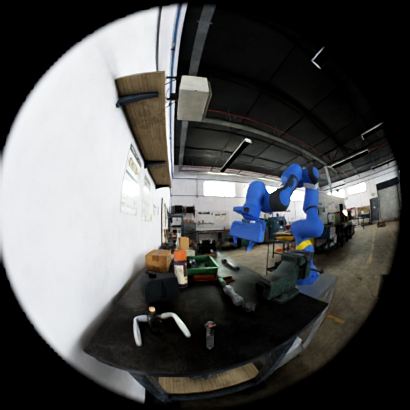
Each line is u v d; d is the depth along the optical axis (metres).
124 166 0.605
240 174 6.797
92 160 0.307
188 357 0.140
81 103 0.157
